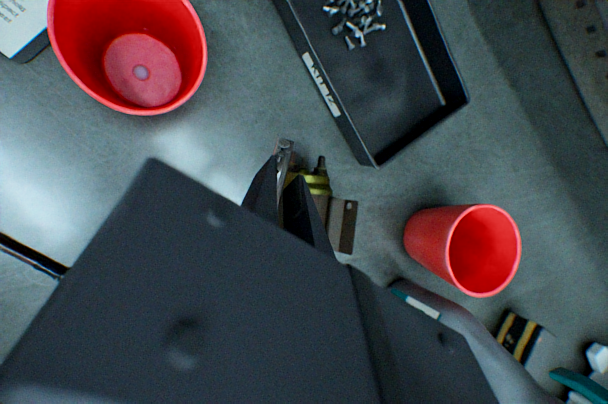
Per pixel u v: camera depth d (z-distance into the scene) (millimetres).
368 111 457
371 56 452
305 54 409
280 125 423
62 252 358
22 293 351
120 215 67
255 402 60
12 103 338
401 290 467
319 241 153
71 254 361
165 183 81
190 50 328
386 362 90
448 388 104
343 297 98
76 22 294
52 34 263
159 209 74
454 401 101
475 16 505
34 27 336
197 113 389
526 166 560
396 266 496
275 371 67
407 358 99
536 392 328
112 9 318
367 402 78
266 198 149
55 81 346
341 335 87
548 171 575
